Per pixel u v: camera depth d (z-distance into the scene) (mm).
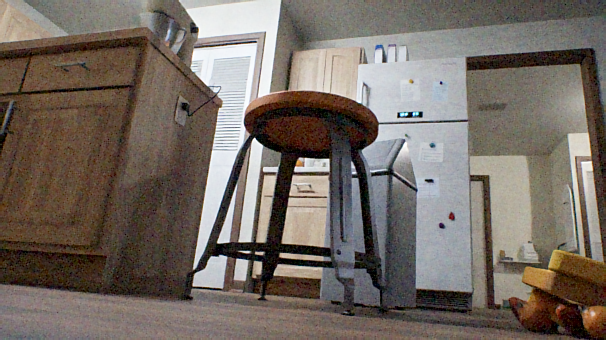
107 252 1274
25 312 480
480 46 3530
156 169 1503
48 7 3813
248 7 3492
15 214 1372
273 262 1595
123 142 1364
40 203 1354
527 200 6317
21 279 1398
